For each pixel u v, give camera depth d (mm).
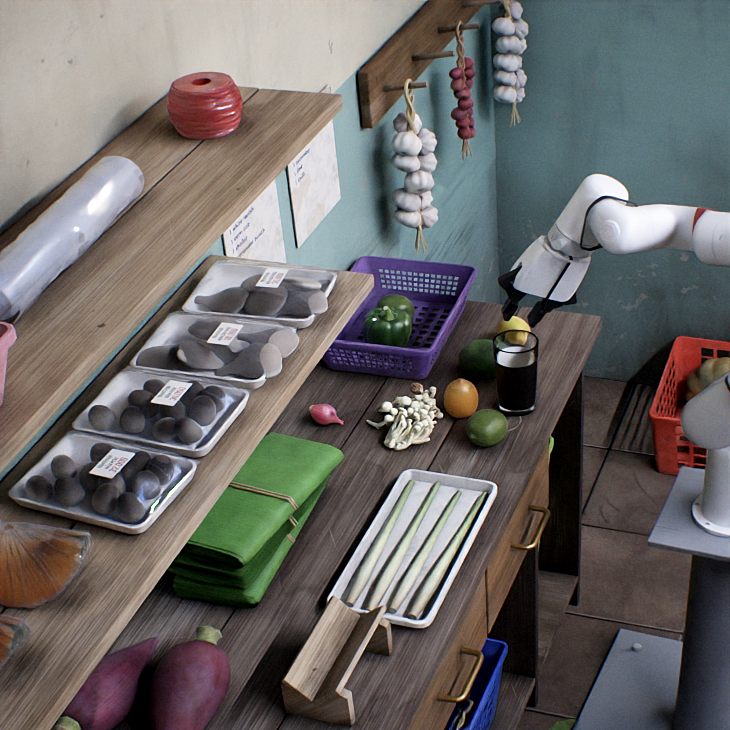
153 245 1607
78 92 1763
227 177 1734
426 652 1986
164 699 1848
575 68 3294
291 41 2315
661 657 2954
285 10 2273
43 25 1666
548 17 3237
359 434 2412
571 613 3105
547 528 3006
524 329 2568
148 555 1613
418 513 2229
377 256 2731
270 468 2193
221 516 2092
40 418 1362
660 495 3407
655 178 3400
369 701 1918
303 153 2425
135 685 1905
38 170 1713
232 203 1677
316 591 2105
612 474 3486
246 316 1977
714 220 2093
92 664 1492
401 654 1987
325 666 1902
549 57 3299
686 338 3608
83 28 1746
